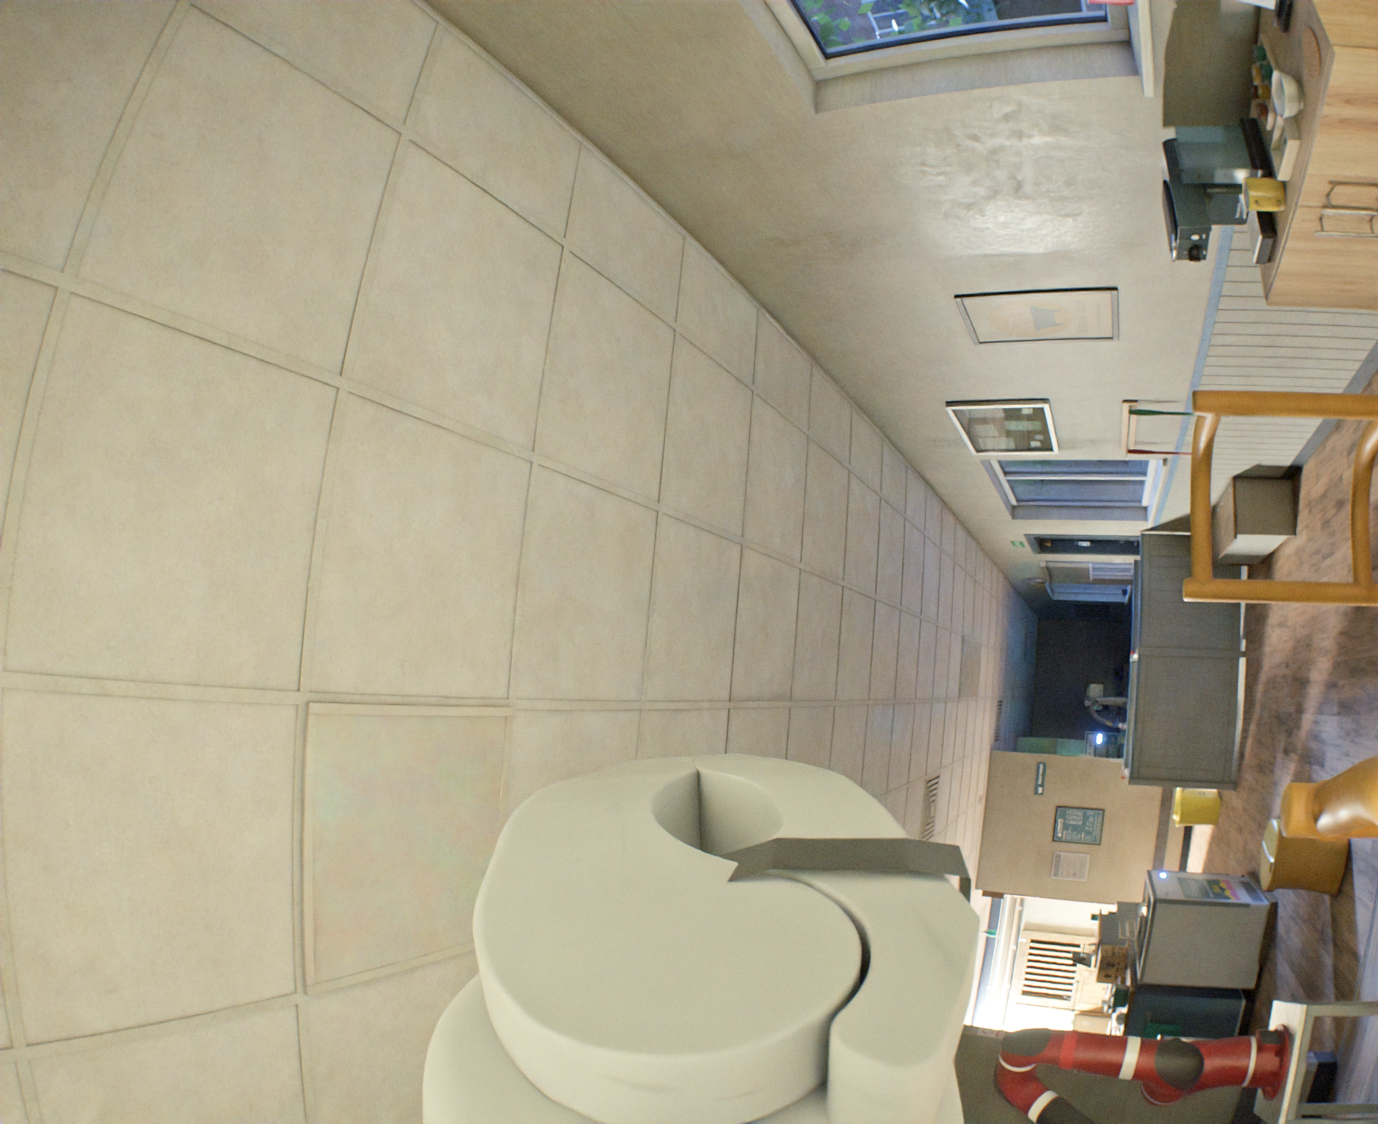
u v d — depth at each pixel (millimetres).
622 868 106
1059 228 2240
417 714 1627
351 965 1435
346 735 1459
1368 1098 1832
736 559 2994
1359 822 704
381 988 1517
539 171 1904
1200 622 6151
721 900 96
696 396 2692
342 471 1453
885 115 1842
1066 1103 1535
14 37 702
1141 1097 2657
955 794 7460
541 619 2017
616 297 2251
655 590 2488
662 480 2506
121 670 1049
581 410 2132
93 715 1000
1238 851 5308
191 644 1170
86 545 989
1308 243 1350
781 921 91
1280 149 1250
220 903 1192
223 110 1096
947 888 95
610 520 2273
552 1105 72
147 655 1093
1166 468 4585
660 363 2480
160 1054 1030
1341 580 3259
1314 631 3757
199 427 1164
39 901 881
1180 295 2478
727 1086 67
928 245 2499
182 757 1147
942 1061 66
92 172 902
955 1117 72
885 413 4323
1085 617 14531
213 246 1139
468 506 1773
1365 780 657
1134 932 6448
